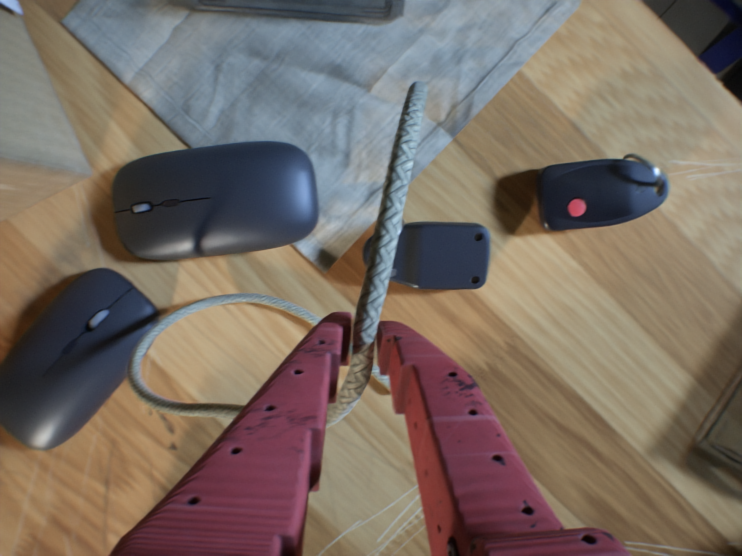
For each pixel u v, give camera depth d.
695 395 0.282
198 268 0.284
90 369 0.268
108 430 0.293
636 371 0.282
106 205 0.283
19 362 0.267
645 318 0.279
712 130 0.270
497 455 0.082
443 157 0.275
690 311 0.278
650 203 0.261
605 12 0.267
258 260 0.283
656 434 0.284
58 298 0.273
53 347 0.265
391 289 0.282
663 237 0.275
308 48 0.271
